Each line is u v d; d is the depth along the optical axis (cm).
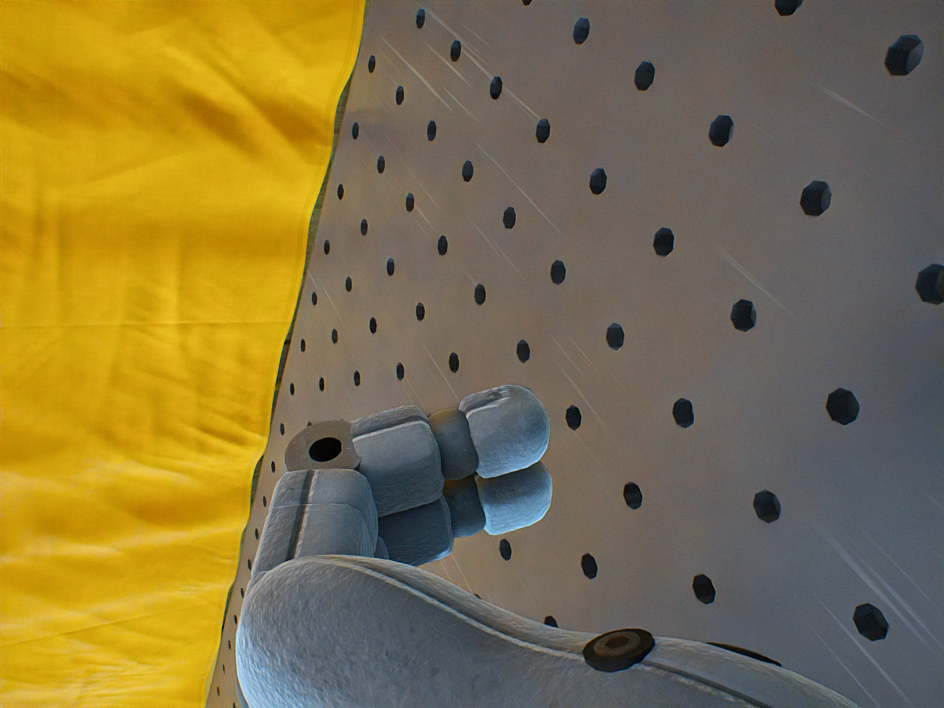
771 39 29.7
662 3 34.1
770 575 30.8
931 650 25.8
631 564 37.3
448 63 48.9
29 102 52.8
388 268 57.3
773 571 30.7
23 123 53.3
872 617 28.5
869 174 26.8
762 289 30.5
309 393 71.1
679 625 34.9
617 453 37.8
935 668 25.7
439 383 51.6
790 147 29.2
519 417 16.3
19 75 51.9
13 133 53.4
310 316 70.1
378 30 56.5
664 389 35.0
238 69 57.4
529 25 41.9
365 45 58.4
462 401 16.9
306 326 71.0
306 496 14.9
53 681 91.9
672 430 34.8
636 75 35.7
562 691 9.1
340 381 65.1
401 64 53.9
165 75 55.9
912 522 26.1
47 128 54.1
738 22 30.9
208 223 65.0
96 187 59.0
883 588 27.0
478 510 17.5
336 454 17.3
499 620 10.3
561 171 40.3
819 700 8.5
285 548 14.1
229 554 91.8
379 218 57.8
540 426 16.4
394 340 56.7
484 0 45.3
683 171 33.6
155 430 75.0
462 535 17.8
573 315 40.0
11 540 76.2
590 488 39.5
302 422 72.9
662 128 34.4
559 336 41.0
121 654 94.5
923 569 25.9
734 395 31.9
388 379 57.8
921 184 25.3
